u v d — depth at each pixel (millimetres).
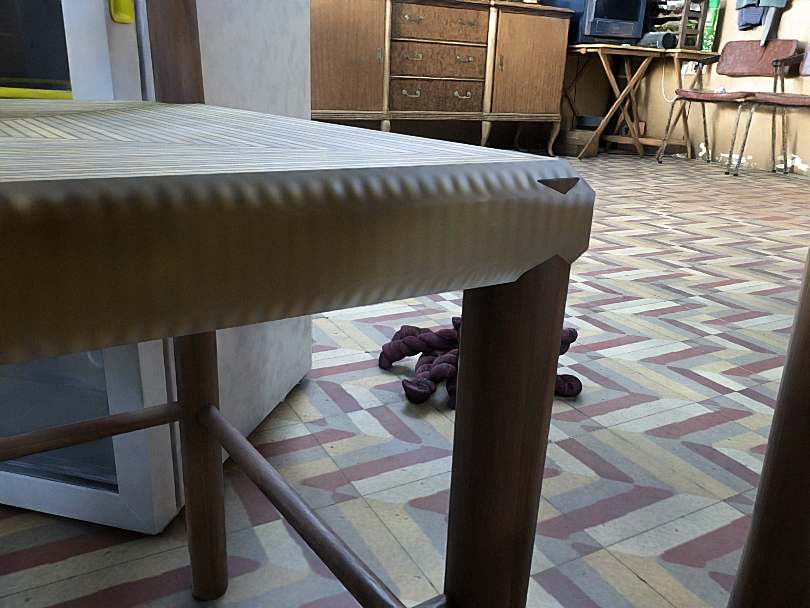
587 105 5217
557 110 4452
